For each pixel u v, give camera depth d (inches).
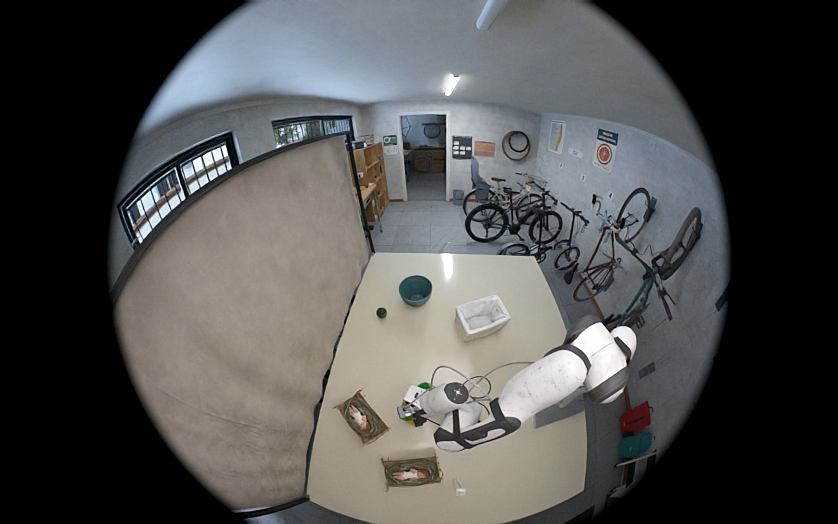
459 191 154.08
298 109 48.13
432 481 11.30
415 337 34.03
